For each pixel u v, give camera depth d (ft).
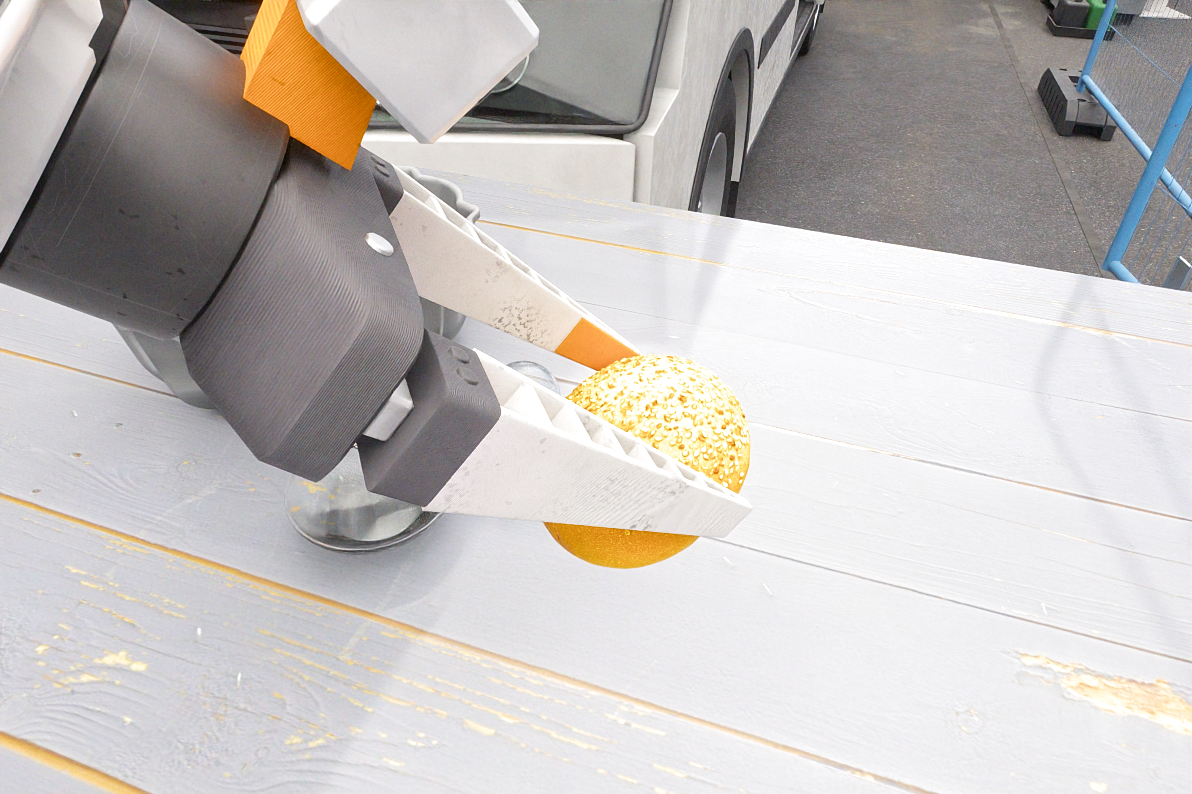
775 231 2.519
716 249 2.407
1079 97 11.543
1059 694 1.216
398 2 0.340
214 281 0.441
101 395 1.759
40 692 1.179
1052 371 1.922
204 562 1.385
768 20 6.848
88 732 1.131
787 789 1.089
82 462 1.583
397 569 1.382
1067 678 1.239
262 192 0.437
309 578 1.362
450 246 0.725
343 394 0.419
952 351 1.983
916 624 1.314
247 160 0.432
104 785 1.071
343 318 0.407
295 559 1.395
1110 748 1.147
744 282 2.245
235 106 0.433
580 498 0.561
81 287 0.426
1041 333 2.061
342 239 0.430
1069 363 1.951
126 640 1.254
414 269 0.726
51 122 0.364
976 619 1.325
